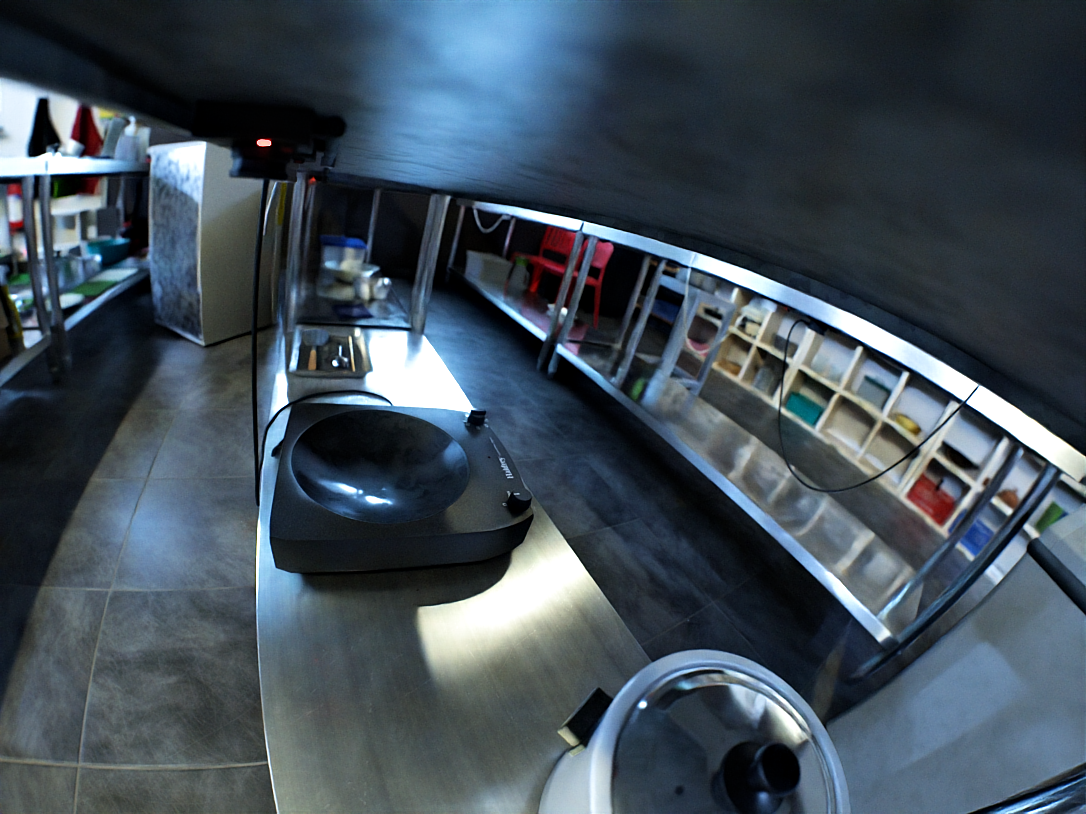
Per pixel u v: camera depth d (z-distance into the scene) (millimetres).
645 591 869
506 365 1979
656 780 189
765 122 78
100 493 653
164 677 418
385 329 1524
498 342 2279
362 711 360
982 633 283
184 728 366
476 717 387
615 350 2025
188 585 579
